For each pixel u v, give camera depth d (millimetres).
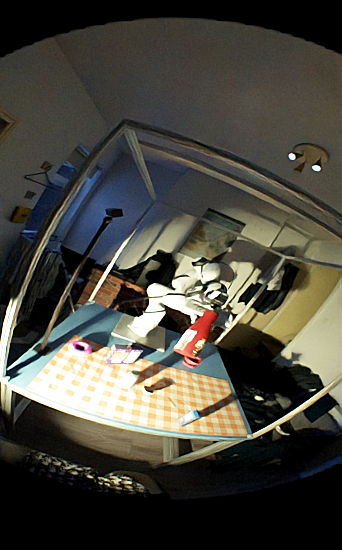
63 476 206
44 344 636
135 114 1346
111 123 1644
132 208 2682
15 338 1411
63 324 900
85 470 308
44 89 749
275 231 2434
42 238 345
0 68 312
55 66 598
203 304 758
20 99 685
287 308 2946
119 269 2489
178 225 2412
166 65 634
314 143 916
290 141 1018
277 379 1601
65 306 2003
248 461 565
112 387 615
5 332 382
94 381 611
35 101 795
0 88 486
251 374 1621
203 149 325
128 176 2607
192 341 576
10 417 472
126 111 1323
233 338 2705
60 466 280
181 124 1326
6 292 1703
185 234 2430
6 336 380
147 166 2587
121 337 1016
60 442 621
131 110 1288
